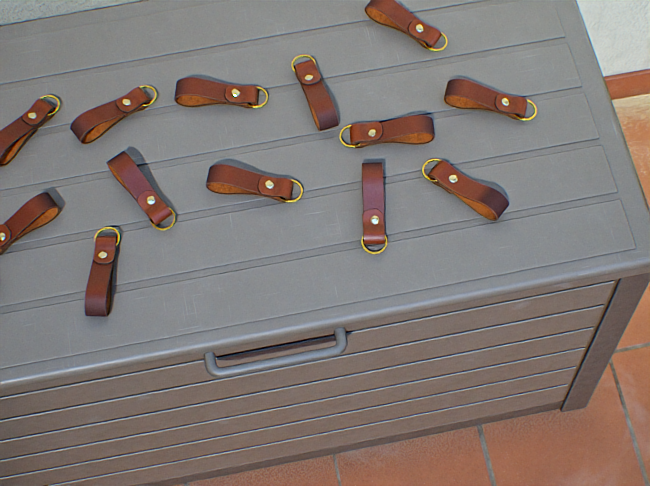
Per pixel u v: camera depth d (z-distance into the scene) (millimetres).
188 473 1932
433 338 1635
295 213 1564
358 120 1623
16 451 1698
